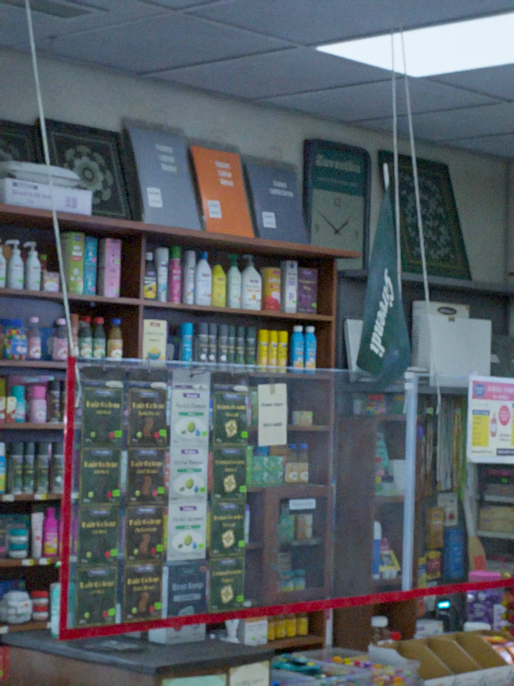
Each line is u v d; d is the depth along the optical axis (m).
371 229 6.929
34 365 5.278
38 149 5.514
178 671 3.503
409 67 5.595
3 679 5.201
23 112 5.522
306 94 6.160
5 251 5.406
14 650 3.816
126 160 5.876
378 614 6.905
